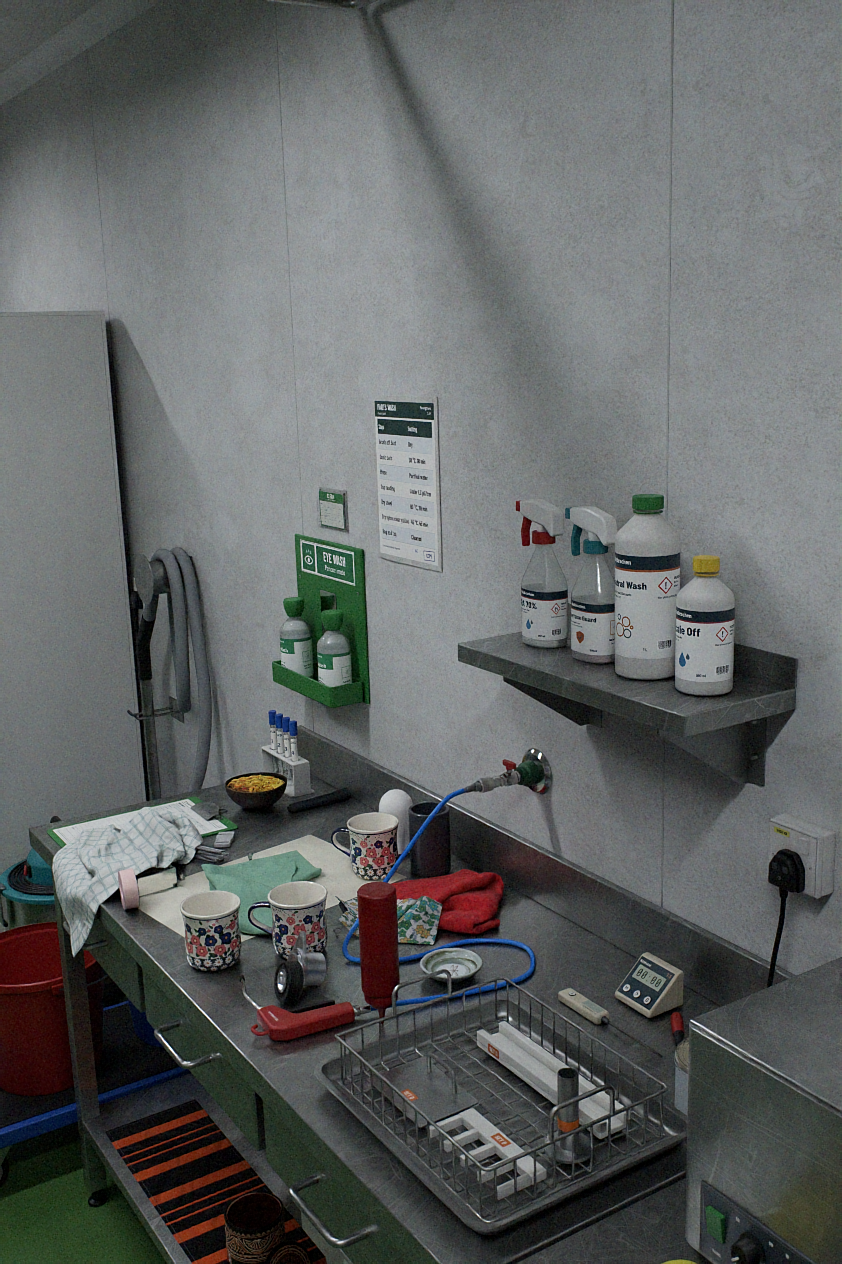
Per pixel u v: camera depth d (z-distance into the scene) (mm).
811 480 1589
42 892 3412
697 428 1741
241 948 2026
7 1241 2693
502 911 2173
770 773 1721
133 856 2338
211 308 3031
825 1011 1300
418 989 1920
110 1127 2709
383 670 2585
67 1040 2899
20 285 4318
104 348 3561
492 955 2019
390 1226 1436
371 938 1766
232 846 2494
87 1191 2845
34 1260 2634
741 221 1622
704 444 1734
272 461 2875
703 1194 1304
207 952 1978
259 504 2967
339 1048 1766
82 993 2682
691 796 1861
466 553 2266
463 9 2041
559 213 1917
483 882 2218
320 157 2493
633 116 1756
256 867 2386
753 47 1565
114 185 3446
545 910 2171
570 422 1968
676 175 1704
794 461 1607
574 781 2096
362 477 2540
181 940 2104
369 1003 1798
